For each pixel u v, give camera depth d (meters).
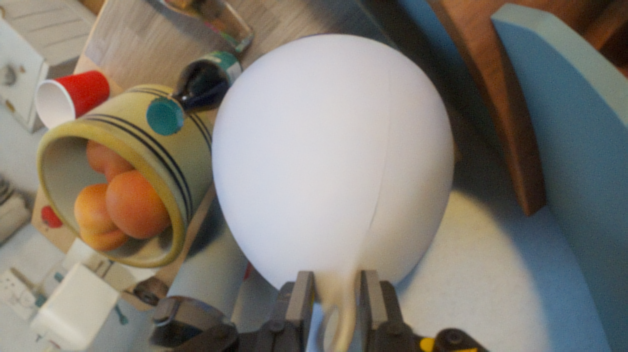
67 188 0.360
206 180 0.352
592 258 0.056
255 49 0.299
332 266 0.111
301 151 0.124
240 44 0.259
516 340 0.117
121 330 0.832
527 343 0.104
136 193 0.257
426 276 0.255
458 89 0.258
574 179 0.075
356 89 0.124
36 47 0.755
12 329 0.613
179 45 0.323
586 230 0.065
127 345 0.814
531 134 0.123
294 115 0.132
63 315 0.360
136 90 0.345
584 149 0.055
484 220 0.226
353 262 0.107
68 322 0.360
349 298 0.098
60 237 0.756
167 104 0.190
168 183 0.253
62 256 0.838
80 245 0.561
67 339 0.359
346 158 0.114
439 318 0.208
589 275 0.060
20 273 0.716
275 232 0.129
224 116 0.187
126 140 0.240
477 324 0.166
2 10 0.672
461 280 0.212
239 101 0.171
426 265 0.265
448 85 0.294
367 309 0.081
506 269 0.169
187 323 0.248
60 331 0.354
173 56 0.335
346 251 0.109
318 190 0.116
